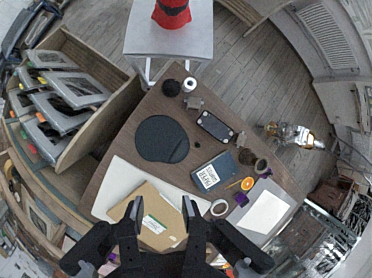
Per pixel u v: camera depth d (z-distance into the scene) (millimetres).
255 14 1155
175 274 54
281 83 1571
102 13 1053
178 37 511
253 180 667
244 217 710
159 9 394
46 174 612
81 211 556
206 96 556
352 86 848
